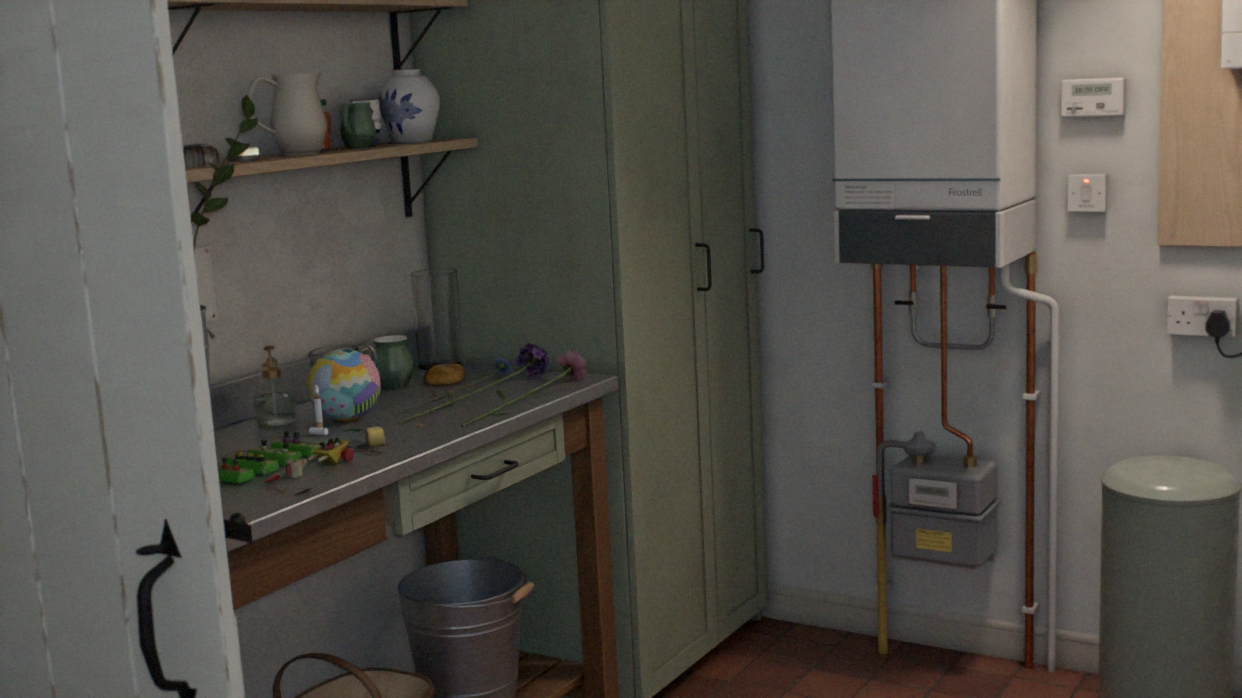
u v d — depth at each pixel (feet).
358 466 8.514
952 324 11.840
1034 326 11.353
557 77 10.574
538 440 9.970
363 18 10.738
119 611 5.634
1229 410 10.819
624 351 10.739
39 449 5.717
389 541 11.344
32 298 5.553
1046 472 11.661
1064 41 10.937
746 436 12.666
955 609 12.315
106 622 5.695
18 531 5.906
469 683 10.439
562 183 10.730
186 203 5.055
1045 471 11.663
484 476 9.243
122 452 5.432
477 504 11.775
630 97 10.636
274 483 8.242
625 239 10.652
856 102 10.861
